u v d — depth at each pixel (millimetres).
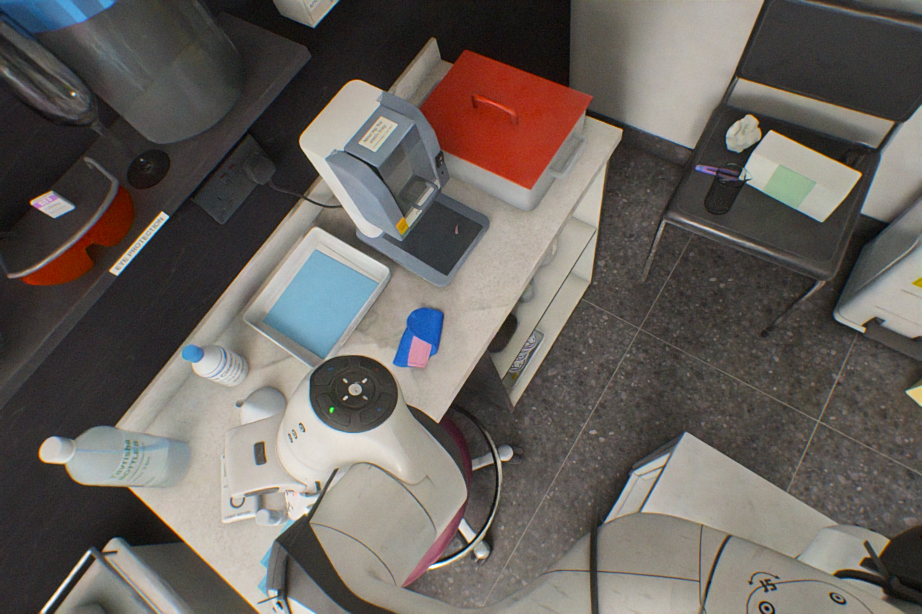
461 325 973
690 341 1784
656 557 294
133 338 887
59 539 955
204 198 866
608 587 293
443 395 928
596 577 298
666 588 280
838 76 1290
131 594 859
